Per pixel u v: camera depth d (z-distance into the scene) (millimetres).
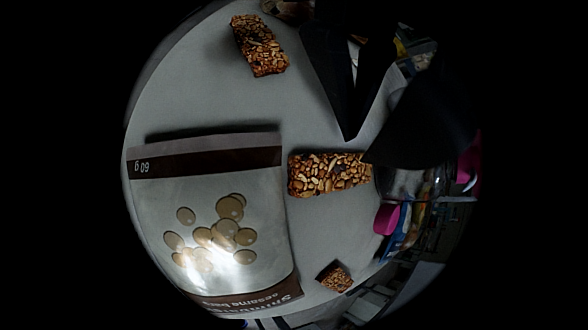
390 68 313
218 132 84
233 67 88
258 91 101
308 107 124
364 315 1002
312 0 80
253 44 83
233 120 90
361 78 65
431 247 2584
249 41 80
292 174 104
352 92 59
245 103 95
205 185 54
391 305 194
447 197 984
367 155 69
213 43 74
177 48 52
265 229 65
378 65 51
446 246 1888
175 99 63
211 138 65
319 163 110
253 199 65
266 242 63
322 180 111
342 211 140
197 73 71
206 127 79
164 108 57
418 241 785
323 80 60
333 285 117
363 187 161
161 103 55
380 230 165
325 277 113
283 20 115
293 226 110
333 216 133
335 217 135
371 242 180
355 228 153
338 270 120
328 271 120
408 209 212
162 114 56
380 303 1065
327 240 128
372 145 57
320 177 111
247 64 95
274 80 108
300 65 123
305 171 104
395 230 196
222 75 84
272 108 106
